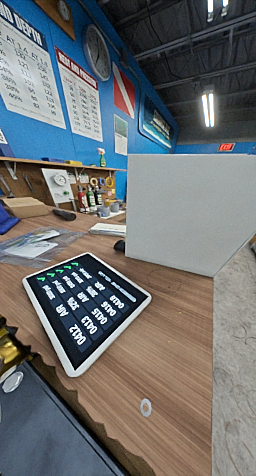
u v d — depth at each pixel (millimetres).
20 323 164
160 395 116
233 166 140
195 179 160
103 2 968
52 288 204
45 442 97
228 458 566
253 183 144
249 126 2699
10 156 740
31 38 764
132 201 208
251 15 995
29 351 151
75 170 1302
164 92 2358
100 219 546
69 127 1126
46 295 192
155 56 1658
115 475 88
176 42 1225
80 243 354
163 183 175
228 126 2834
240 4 1124
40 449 95
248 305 1268
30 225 450
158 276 253
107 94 1298
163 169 164
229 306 1247
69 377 123
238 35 1353
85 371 127
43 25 784
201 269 254
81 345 139
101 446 98
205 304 202
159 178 173
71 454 94
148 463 88
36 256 292
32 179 1030
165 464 88
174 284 236
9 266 258
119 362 135
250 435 620
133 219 231
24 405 112
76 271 241
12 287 213
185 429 101
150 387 120
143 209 211
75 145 1231
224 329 1053
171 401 113
